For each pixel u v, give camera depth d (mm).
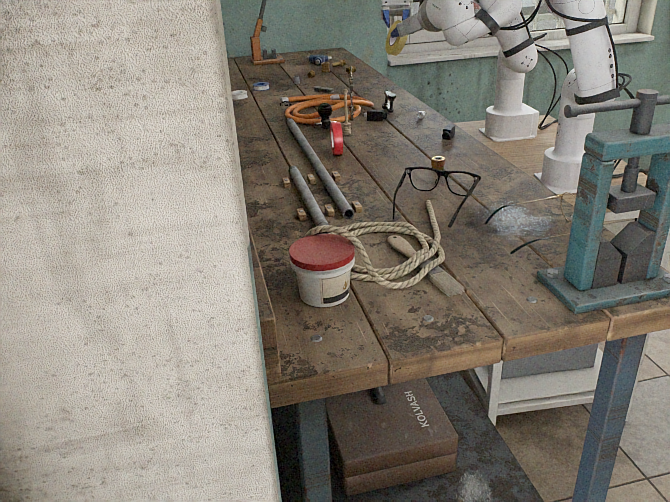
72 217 363
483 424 1505
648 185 821
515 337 779
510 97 1797
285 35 2514
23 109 330
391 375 759
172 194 371
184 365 431
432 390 1620
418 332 794
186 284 402
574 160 1463
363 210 1128
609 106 729
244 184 1264
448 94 2803
